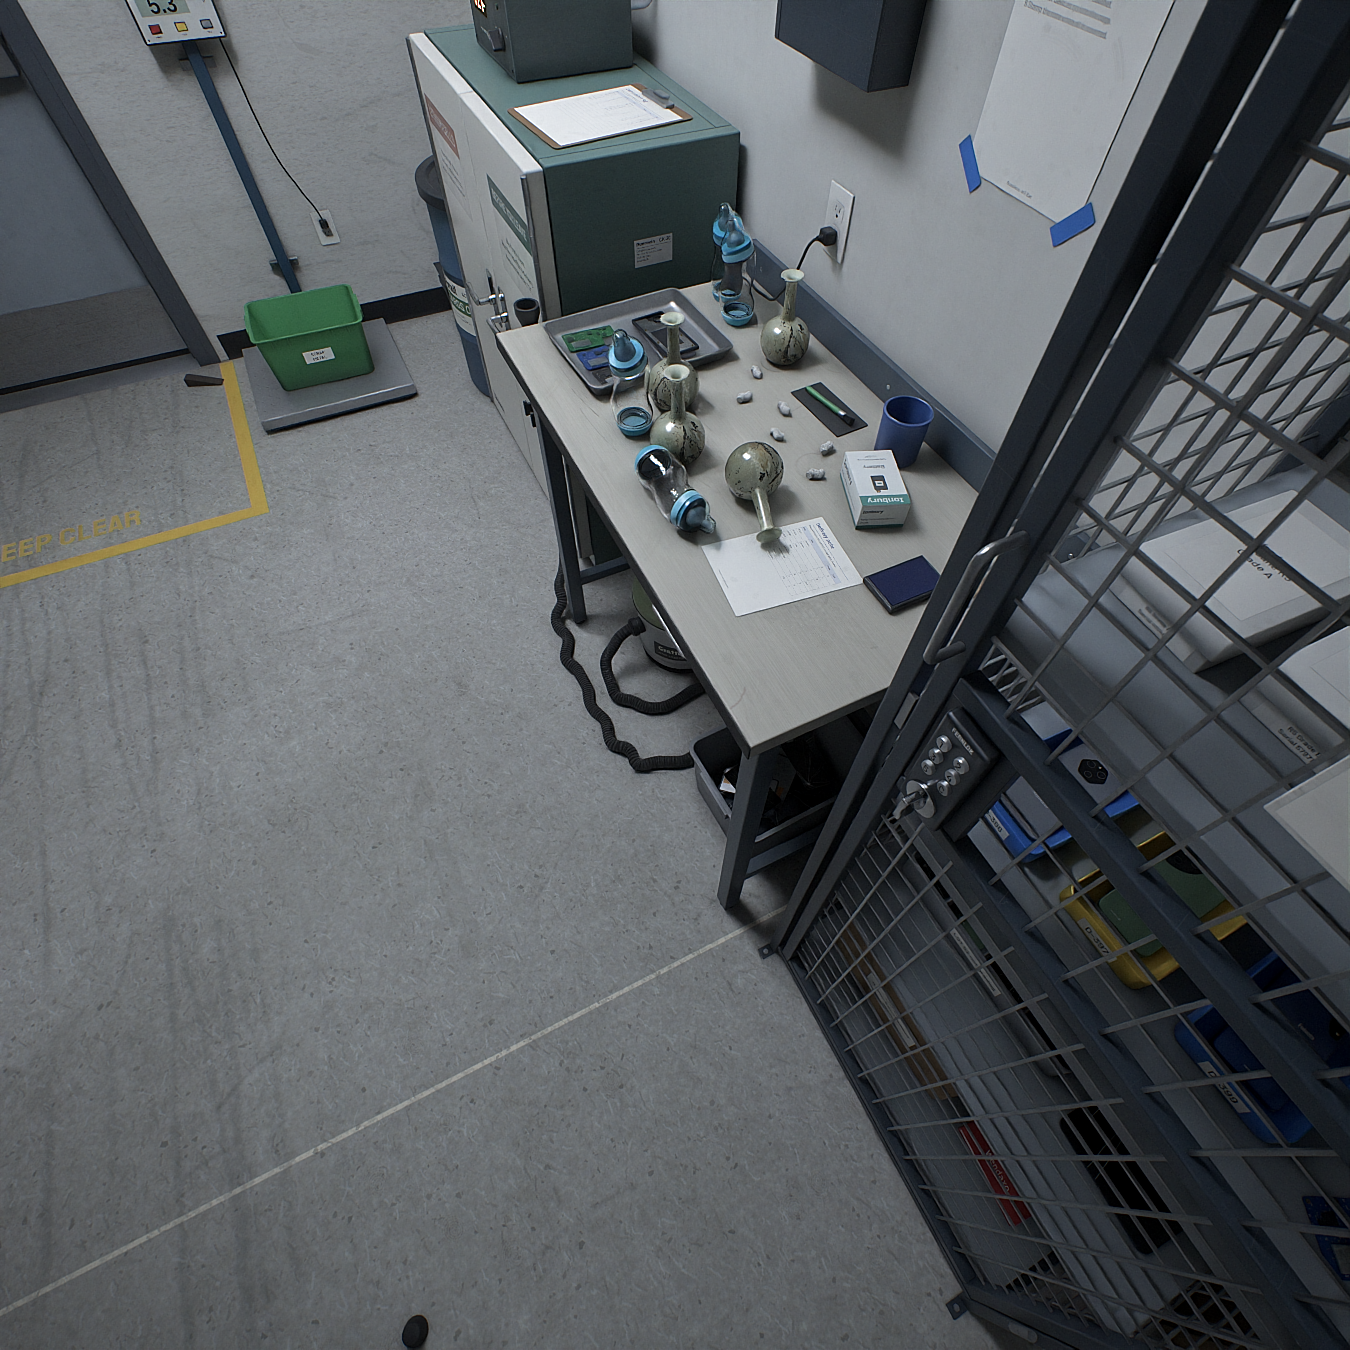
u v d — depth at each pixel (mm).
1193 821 503
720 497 1178
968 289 1095
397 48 2421
